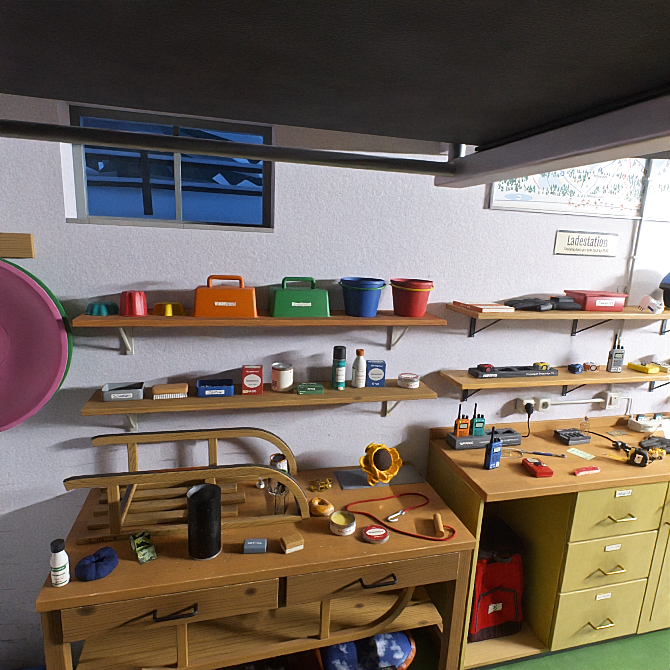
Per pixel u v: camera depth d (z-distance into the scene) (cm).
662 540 194.4
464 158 44.8
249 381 167.2
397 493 179.1
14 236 148.7
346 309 170.8
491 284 199.2
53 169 149.0
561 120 32.0
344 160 43.3
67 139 37.5
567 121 31.5
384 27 19.6
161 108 34.4
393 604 179.6
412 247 186.3
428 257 189.0
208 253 166.8
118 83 28.9
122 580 128.2
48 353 149.3
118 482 140.3
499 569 195.1
